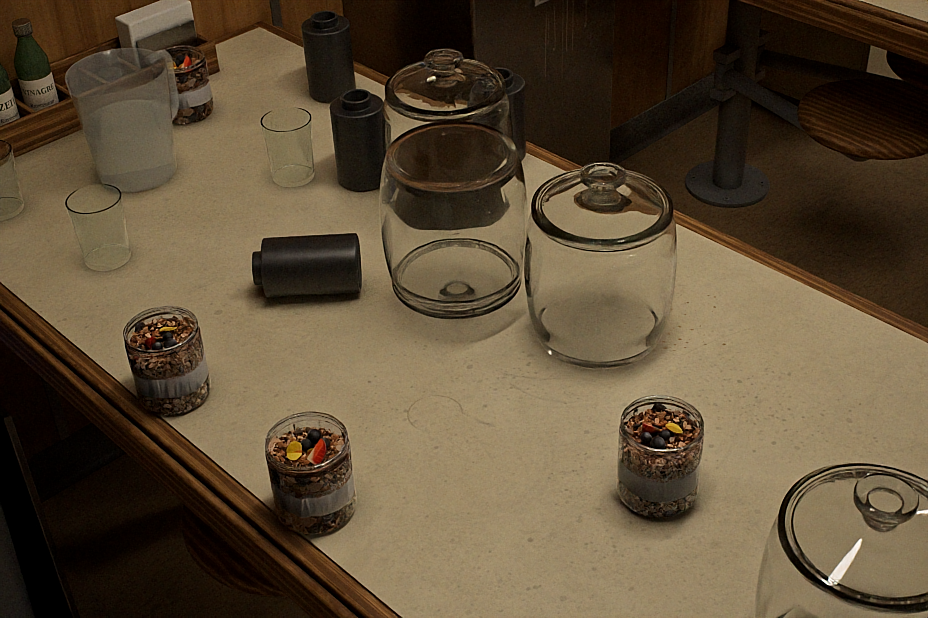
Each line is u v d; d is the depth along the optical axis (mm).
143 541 2296
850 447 1361
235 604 2173
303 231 1731
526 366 1487
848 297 1572
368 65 2433
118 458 2471
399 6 2281
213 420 1431
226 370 1500
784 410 1411
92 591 2206
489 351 1512
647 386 1452
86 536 2310
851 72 2898
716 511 1294
